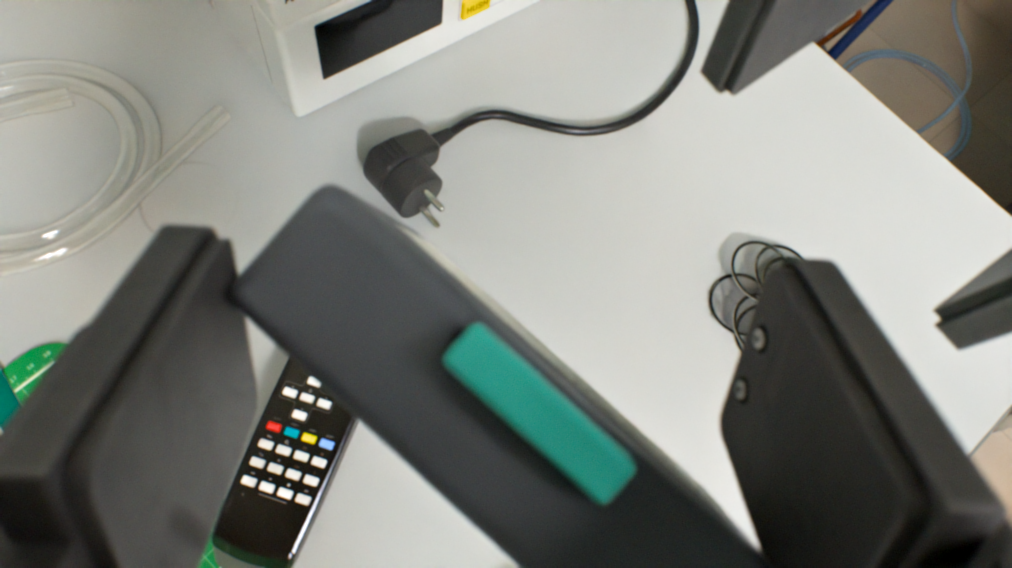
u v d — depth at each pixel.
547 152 0.508
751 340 0.096
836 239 0.509
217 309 0.085
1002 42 1.841
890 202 0.528
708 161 0.523
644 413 0.440
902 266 0.507
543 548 0.082
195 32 0.512
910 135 0.557
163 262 0.079
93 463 0.058
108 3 0.512
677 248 0.490
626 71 0.547
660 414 0.441
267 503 0.370
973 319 0.108
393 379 0.084
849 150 0.543
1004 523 0.068
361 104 0.505
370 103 0.506
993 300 0.104
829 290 0.084
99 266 0.435
